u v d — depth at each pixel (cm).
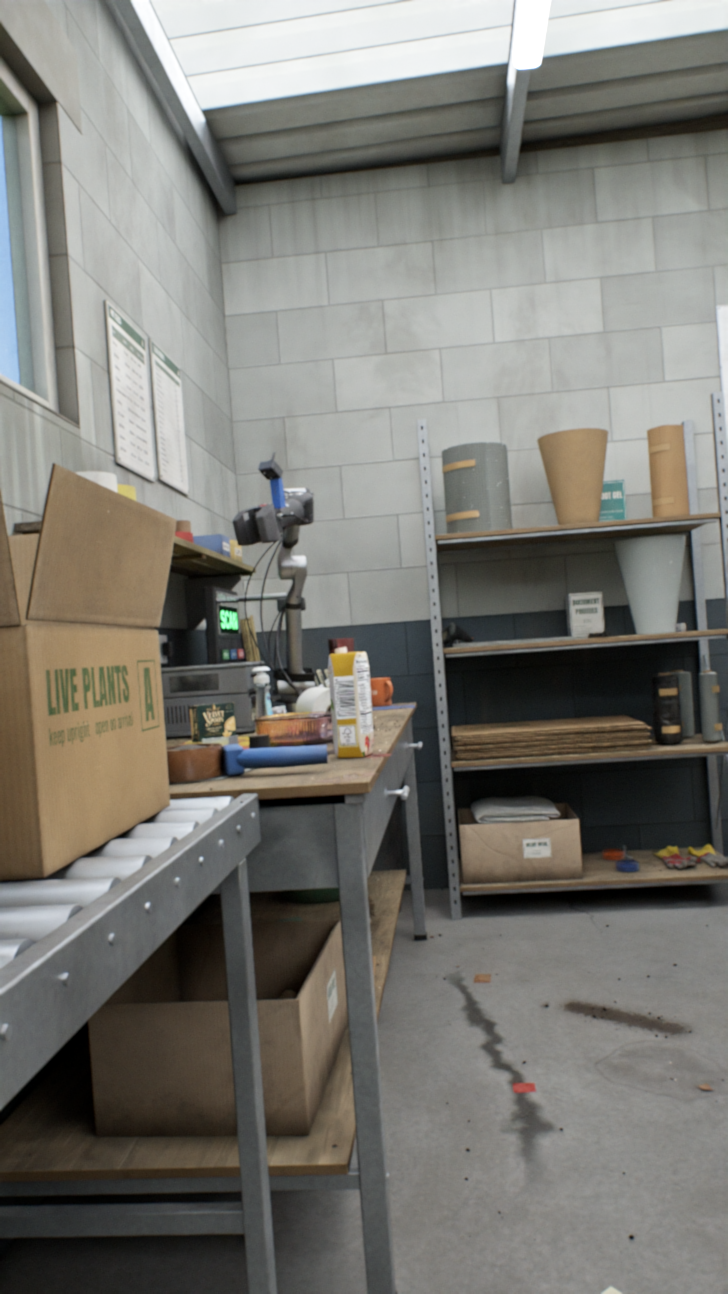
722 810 379.4
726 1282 144.0
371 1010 140.6
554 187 383.7
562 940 311.6
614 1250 153.3
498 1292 145.4
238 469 395.8
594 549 383.2
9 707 88.1
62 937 69.6
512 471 385.9
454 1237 159.6
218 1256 159.0
